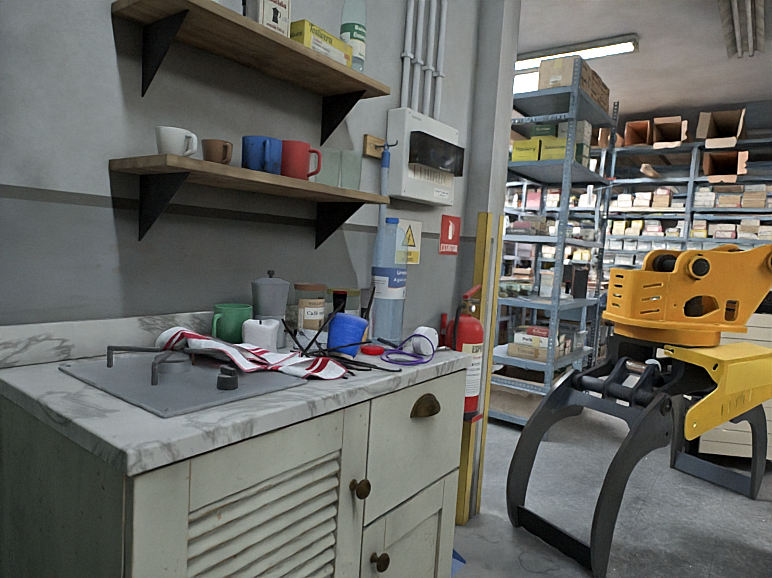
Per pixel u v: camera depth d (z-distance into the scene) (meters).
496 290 2.150
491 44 1.984
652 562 1.952
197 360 0.950
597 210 6.534
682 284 2.123
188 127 1.072
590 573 1.859
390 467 0.986
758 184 5.531
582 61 2.978
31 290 0.873
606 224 3.789
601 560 1.796
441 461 1.151
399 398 0.986
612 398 2.128
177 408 0.682
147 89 0.996
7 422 0.805
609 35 4.002
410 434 1.032
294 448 0.770
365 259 1.591
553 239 3.082
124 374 0.827
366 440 0.914
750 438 2.829
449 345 1.929
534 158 3.195
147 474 0.583
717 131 6.040
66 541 0.683
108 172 0.954
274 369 0.900
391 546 1.033
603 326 5.570
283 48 1.041
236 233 1.196
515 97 3.196
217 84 1.116
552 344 3.104
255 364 0.903
